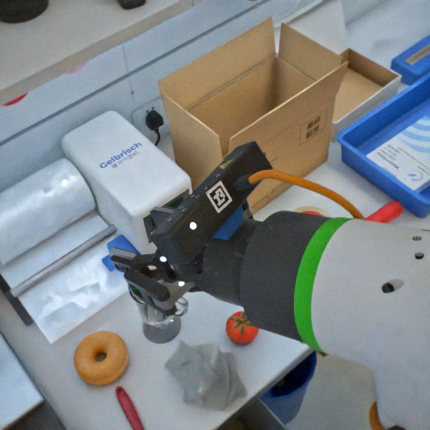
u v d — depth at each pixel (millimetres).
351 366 1930
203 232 459
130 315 1113
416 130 1330
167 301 505
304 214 474
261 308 453
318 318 416
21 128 1124
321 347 435
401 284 381
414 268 380
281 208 1251
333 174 1302
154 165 1073
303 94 1071
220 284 492
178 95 1144
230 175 484
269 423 1092
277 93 1334
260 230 464
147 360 1055
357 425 1812
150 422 986
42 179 1091
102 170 1073
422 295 370
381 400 428
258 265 450
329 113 1209
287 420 1793
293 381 1905
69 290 1091
